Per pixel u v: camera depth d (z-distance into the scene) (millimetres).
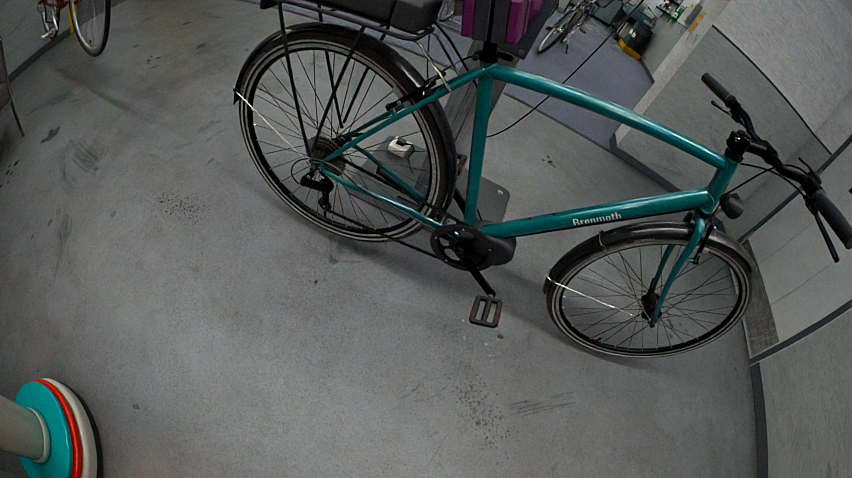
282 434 743
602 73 3868
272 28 1829
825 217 378
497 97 1007
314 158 785
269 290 957
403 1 487
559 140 2204
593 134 2505
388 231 1033
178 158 1038
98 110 915
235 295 897
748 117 607
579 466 1000
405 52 2180
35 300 443
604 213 774
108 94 986
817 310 1347
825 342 1208
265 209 1104
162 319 737
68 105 805
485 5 490
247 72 687
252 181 1142
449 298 1207
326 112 675
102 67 1033
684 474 1101
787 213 1827
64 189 675
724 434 1307
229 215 1027
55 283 532
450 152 758
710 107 1922
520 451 971
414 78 641
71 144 759
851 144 1292
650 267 1798
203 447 613
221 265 923
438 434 919
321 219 1078
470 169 786
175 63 1305
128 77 1102
